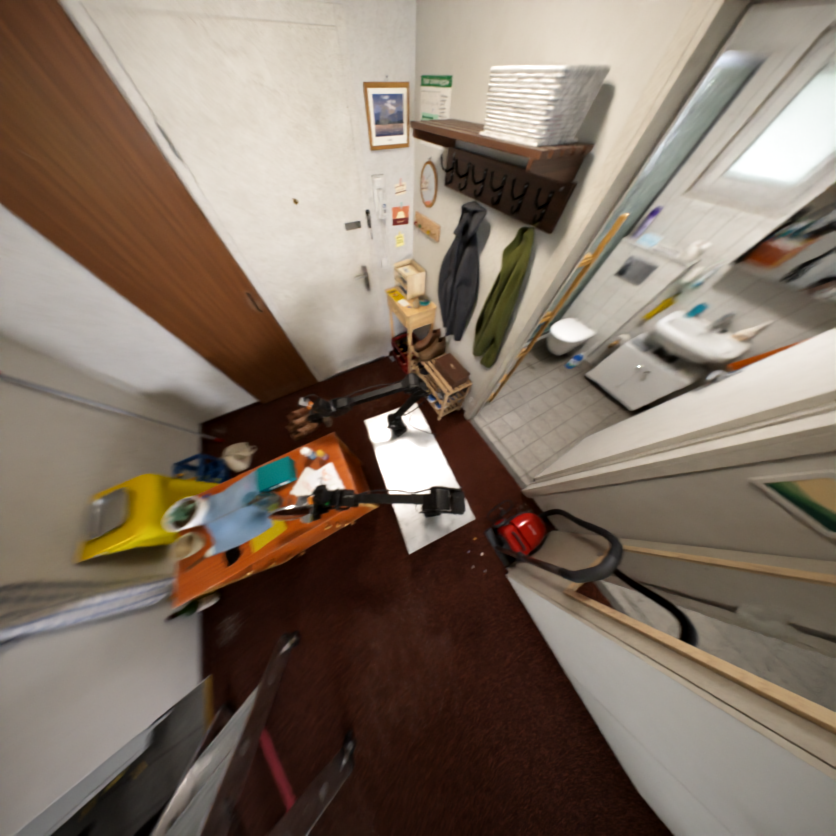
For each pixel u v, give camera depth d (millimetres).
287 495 1004
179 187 936
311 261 1413
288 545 1018
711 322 1641
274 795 1012
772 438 548
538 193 699
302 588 1420
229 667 1229
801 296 1302
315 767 1053
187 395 1743
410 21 917
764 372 876
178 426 1777
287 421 2101
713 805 576
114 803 998
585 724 1129
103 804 996
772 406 629
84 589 931
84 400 1179
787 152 1201
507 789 1024
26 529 862
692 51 435
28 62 638
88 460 1138
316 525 938
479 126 794
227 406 2027
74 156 776
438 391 1936
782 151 1211
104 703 853
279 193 1104
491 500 1722
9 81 644
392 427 1241
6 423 934
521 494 1748
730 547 723
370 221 1409
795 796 380
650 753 749
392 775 1043
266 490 986
